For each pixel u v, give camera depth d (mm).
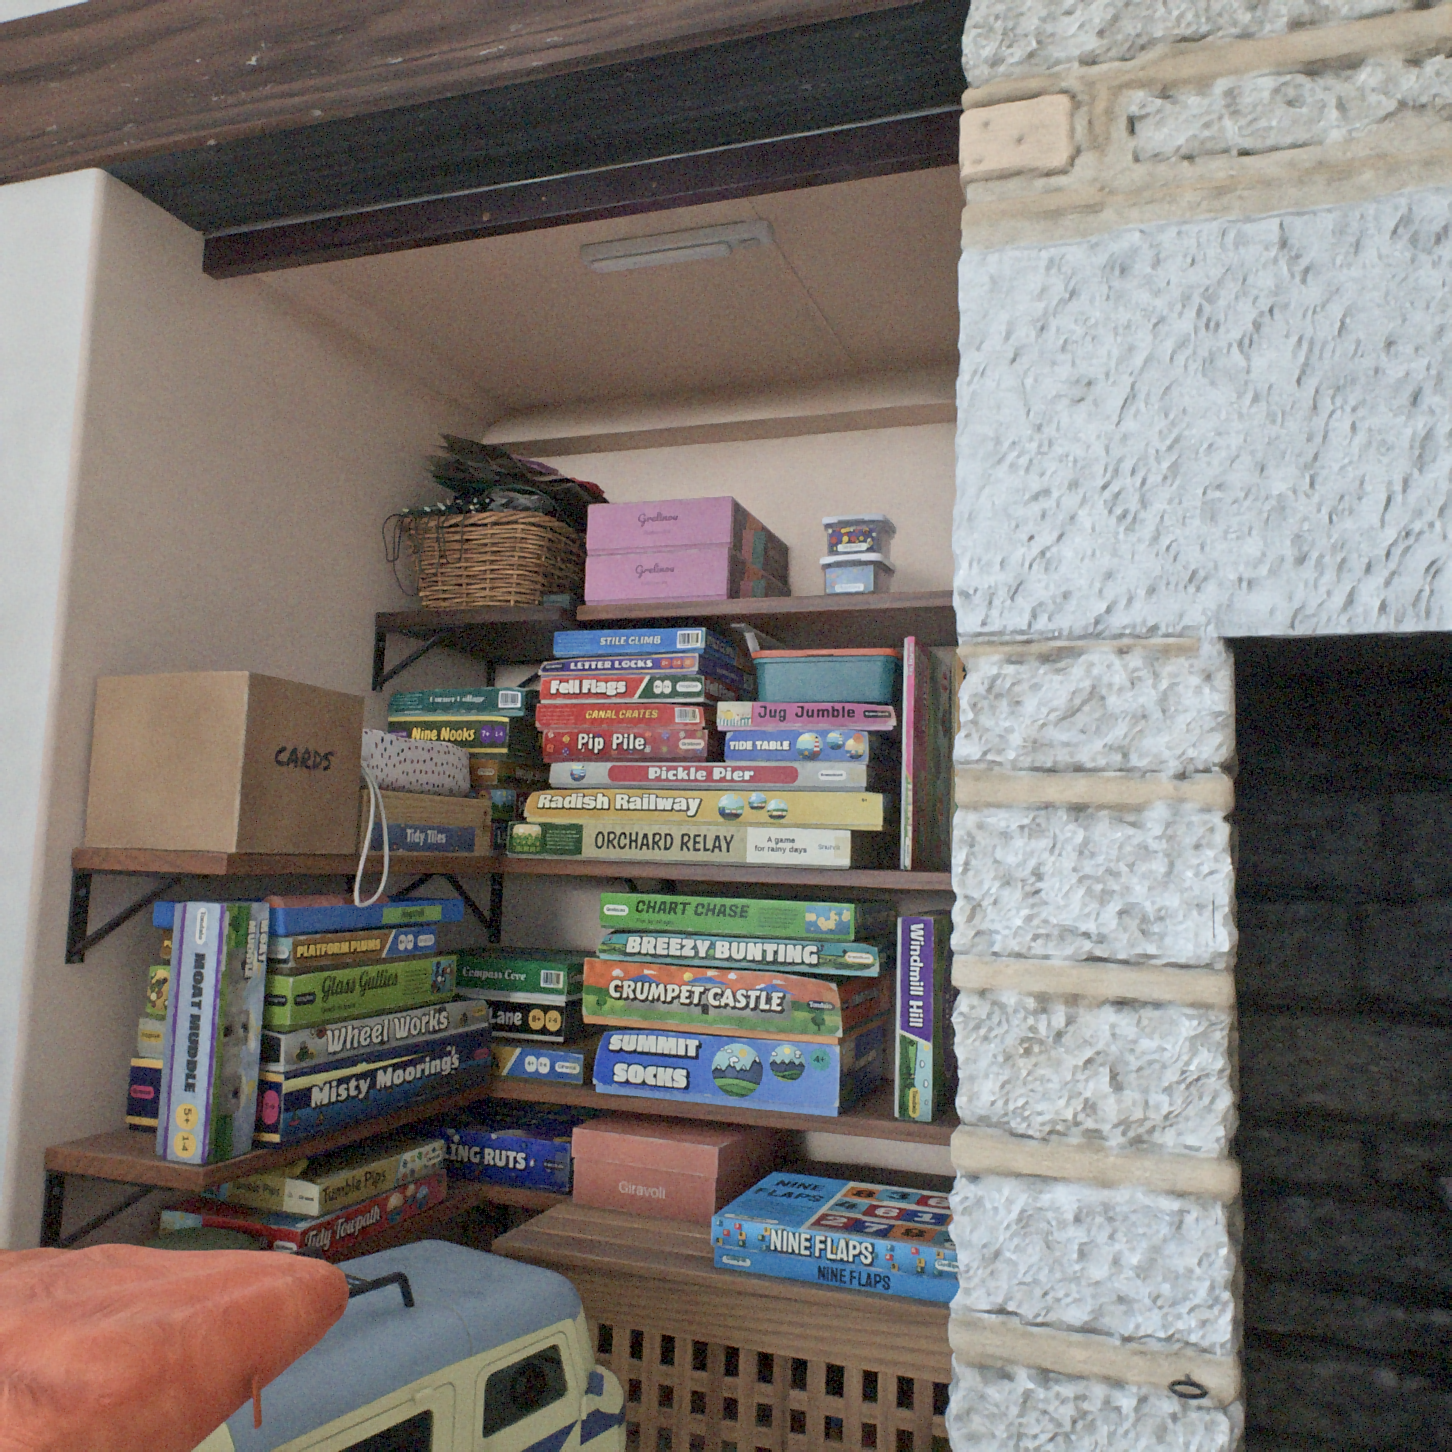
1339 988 1363
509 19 1180
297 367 1657
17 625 1317
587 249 1532
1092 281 973
